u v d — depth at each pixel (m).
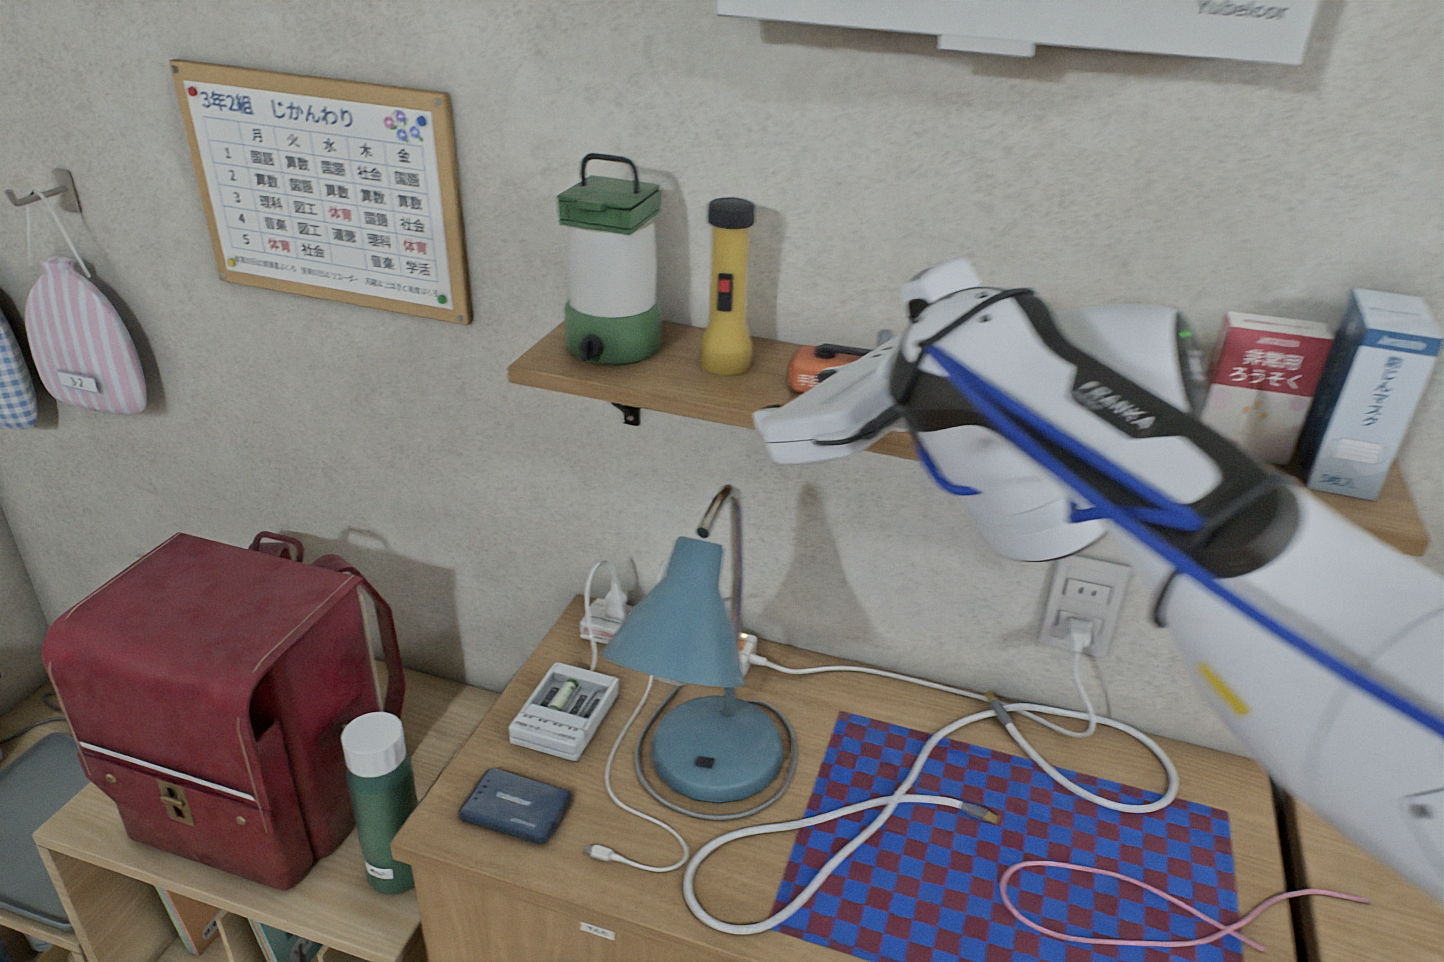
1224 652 0.446
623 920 1.004
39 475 1.670
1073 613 1.184
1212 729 1.211
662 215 1.113
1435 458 0.987
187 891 1.276
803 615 1.320
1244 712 0.446
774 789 1.144
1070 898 1.040
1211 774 1.187
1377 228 0.909
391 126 1.146
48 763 1.729
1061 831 1.109
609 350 1.059
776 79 1.006
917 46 0.953
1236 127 0.905
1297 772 0.428
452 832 1.080
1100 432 0.497
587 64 1.058
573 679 1.242
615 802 1.121
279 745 1.186
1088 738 1.227
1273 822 1.133
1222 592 0.402
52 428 1.603
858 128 1.005
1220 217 0.943
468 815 1.082
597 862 1.055
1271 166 0.911
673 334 1.143
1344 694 0.406
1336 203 0.909
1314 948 1.017
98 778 1.251
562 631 1.354
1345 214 0.911
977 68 0.946
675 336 1.139
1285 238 0.935
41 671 1.880
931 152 0.994
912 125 0.988
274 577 1.249
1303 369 0.901
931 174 1.004
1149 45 0.805
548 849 1.067
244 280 1.320
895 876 1.054
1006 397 0.520
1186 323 0.640
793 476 1.222
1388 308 0.874
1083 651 1.206
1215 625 0.447
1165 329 0.625
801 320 1.122
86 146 1.313
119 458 1.588
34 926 1.483
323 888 1.278
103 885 1.442
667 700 1.248
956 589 1.228
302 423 1.432
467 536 1.438
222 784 1.179
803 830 1.098
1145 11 0.795
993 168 0.984
